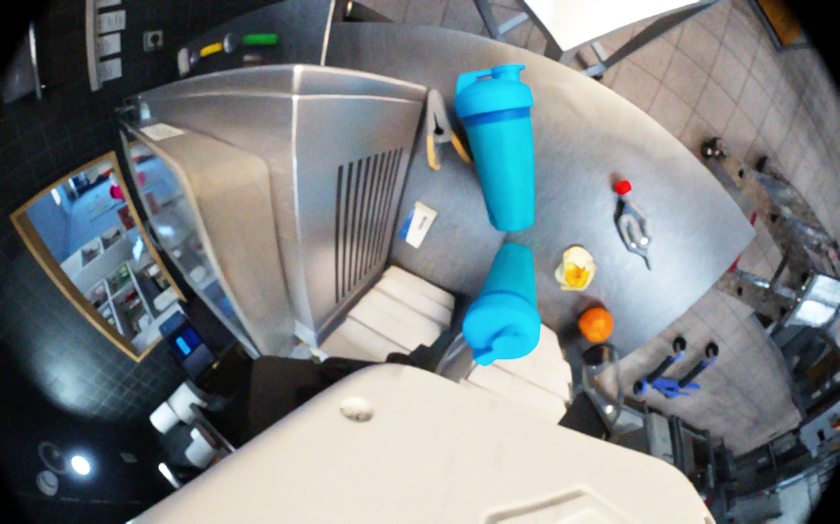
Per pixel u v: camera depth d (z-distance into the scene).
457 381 0.284
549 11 0.138
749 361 0.613
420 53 0.235
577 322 0.380
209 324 1.034
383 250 0.439
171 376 1.055
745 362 0.644
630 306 0.307
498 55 0.203
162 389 0.976
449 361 0.466
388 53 0.248
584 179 0.249
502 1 0.538
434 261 0.450
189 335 0.926
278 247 0.227
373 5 0.712
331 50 0.266
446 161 0.325
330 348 0.330
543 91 0.209
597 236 0.282
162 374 0.971
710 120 0.370
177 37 0.334
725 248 0.162
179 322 0.931
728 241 0.155
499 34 0.541
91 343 0.443
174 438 0.901
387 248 0.455
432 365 0.081
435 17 0.690
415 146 0.330
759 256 0.421
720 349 0.788
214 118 0.154
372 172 0.259
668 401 1.267
